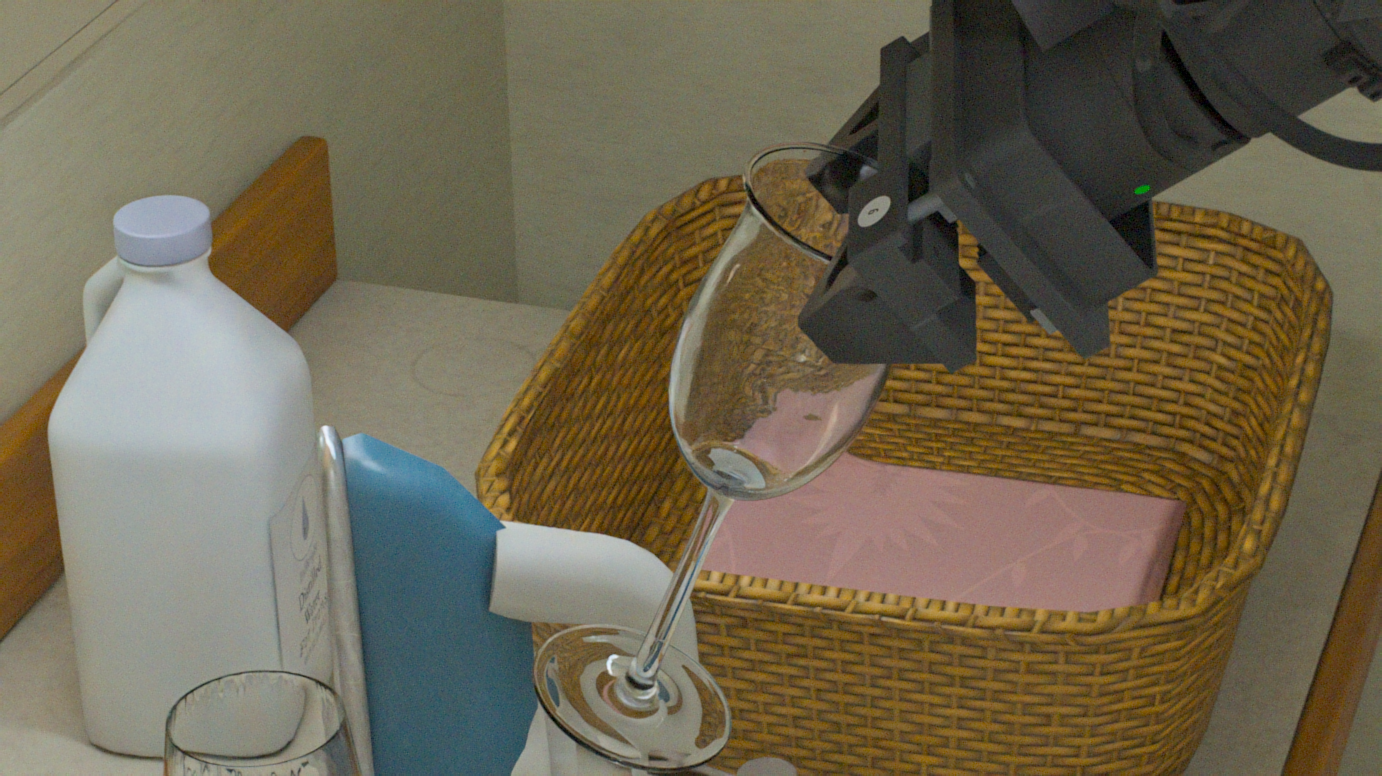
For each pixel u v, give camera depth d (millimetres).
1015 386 1815
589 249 2311
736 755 1529
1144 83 864
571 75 2254
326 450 1282
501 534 1312
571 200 2298
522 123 2283
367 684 1300
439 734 1311
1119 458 1789
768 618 1467
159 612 1532
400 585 1294
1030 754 1484
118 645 1545
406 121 2117
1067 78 894
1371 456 1797
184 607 1529
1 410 1677
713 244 1806
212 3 1838
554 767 1351
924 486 1760
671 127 2249
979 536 1715
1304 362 1617
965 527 1723
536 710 1338
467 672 1310
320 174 1952
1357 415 2186
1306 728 1579
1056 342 1803
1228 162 2135
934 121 896
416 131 2135
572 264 2321
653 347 1762
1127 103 889
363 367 1905
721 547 1685
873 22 2168
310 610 1578
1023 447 1801
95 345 1507
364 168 2065
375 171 2082
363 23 2034
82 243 1735
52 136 1689
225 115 1873
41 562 1692
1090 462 1786
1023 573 1684
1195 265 1769
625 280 1722
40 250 1694
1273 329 1739
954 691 1467
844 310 909
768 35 2196
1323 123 2103
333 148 2018
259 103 1912
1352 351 2167
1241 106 830
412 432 1839
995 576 1682
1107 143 894
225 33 1859
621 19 2224
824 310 914
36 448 1672
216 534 1509
